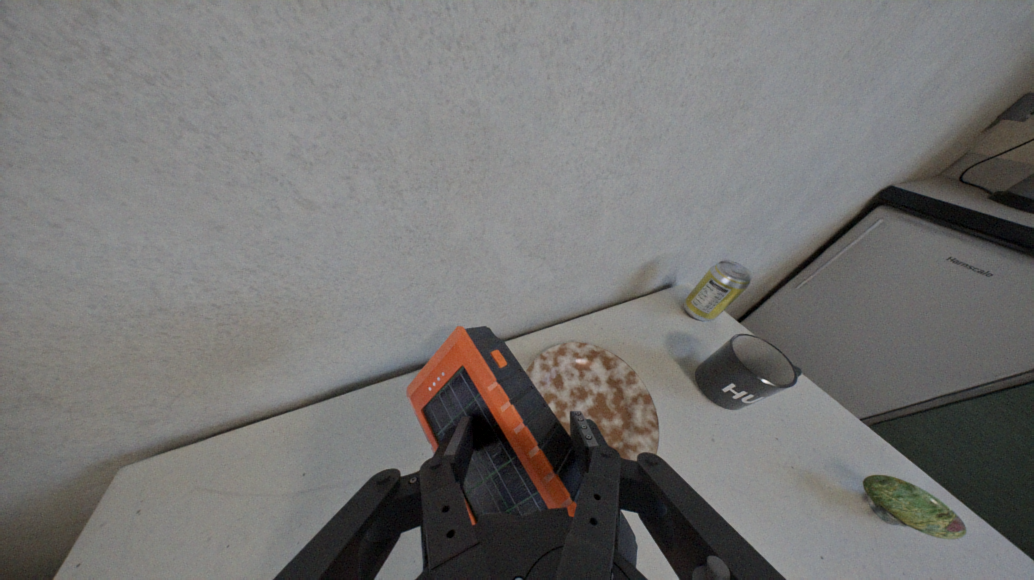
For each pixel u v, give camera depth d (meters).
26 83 0.110
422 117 0.178
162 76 0.123
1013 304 0.675
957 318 0.755
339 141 0.168
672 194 0.362
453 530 0.069
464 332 0.150
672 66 0.230
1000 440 0.744
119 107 0.124
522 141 0.219
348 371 0.328
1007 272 0.673
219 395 0.268
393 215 0.216
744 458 0.318
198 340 0.218
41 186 0.130
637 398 0.346
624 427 0.325
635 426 0.320
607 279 0.452
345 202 0.194
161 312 0.192
